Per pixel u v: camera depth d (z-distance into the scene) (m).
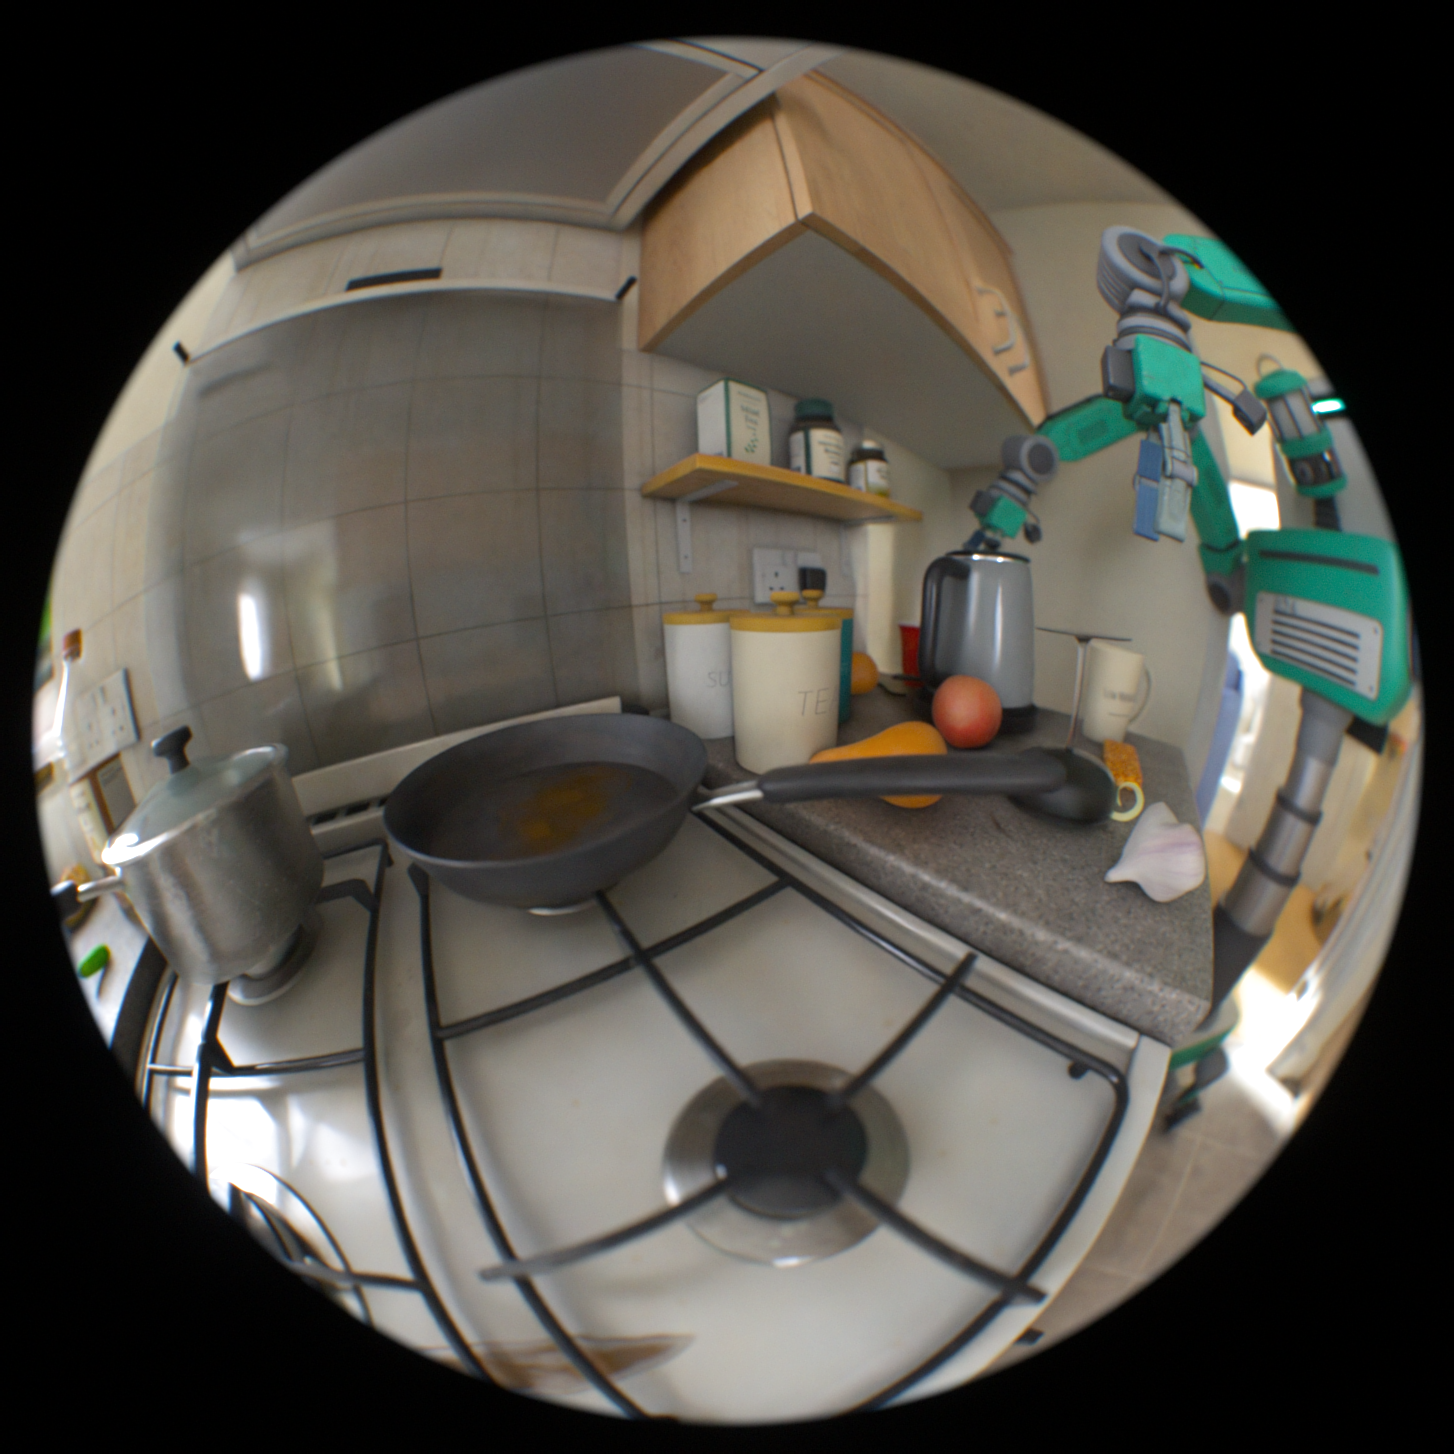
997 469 0.781
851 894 0.257
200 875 0.080
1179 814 0.221
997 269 0.361
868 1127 0.111
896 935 0.221
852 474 0.580
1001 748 0.395
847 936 0.226
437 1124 0.097
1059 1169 0.062
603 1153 0.105
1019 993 0.159
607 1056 0.153
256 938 0.108
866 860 0.262
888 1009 0.172
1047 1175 0.063
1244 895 0.270
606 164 0.135
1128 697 0.343
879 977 0.193
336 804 0.290
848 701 0.493
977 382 0.396
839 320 0.314
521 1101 0.122
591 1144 0.108
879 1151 0.100
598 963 0.211
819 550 0.656
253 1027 0.089
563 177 0.141
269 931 0.119
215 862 0.092
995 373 0.357
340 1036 0.120
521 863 0.167
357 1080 0.100
